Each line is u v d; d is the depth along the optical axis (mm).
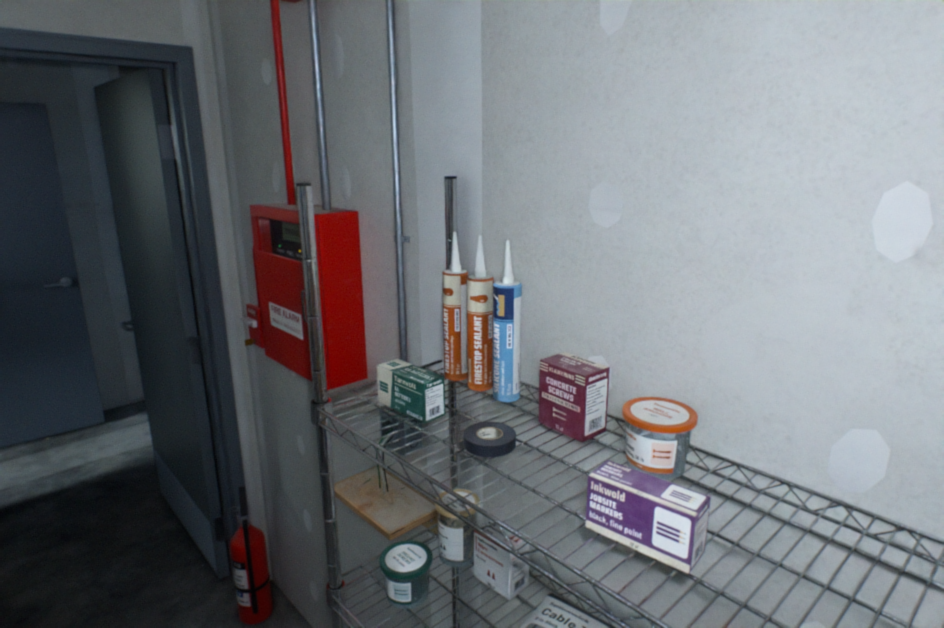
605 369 925
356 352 1599
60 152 3792
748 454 867
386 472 1620
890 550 751
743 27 766
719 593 613
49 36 1704
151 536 2863
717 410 890
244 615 2319
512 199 1119
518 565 1145
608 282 993
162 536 2863
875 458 744
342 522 1938
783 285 788
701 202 849
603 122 944
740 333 843
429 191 1296
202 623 2337
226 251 2172
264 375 2204
